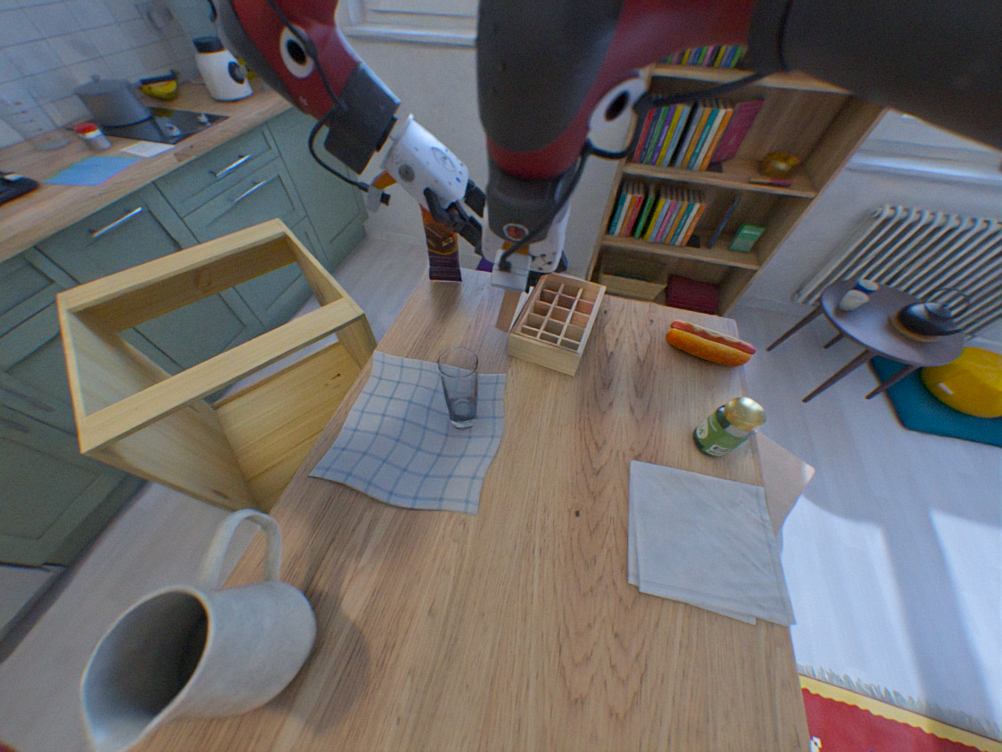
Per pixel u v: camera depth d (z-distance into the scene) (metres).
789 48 0.195
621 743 0.347
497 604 0.416
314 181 1.811
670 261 1.973
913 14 0.145
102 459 0.652
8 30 1.120
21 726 0.982
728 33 0.222
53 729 0.980
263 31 0.325
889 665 1.080
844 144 1.240
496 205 0.282
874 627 1.138
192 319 1.376
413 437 0.545
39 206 0.937
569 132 0.235
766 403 1.657
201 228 1.320
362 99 0.377
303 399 1.398
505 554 0.448
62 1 1.213
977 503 1.382
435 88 1.647
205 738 0.346
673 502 0.485
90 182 1.017
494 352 0.652
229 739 0.346
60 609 1.149
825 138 1.355
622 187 1.629
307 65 0.341
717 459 0.528
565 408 0.580
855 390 1.707
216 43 1.334
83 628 1.119
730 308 1.814
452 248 0.696
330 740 0.346
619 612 0.412
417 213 2.222
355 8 1.535
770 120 1.385
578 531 0.466
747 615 0.408
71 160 1.107
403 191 2.126
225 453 1.188
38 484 1.047
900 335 1.380
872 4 0.154
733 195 1.628
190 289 1.049
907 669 1.075
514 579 0.432
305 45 0.319
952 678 1.062
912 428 1.553
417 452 0.530
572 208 1.916
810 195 1.337
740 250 1.662
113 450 0.679
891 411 1.636
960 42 0.137
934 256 1.537
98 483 1.192
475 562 0.443
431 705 0.363
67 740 0.967
